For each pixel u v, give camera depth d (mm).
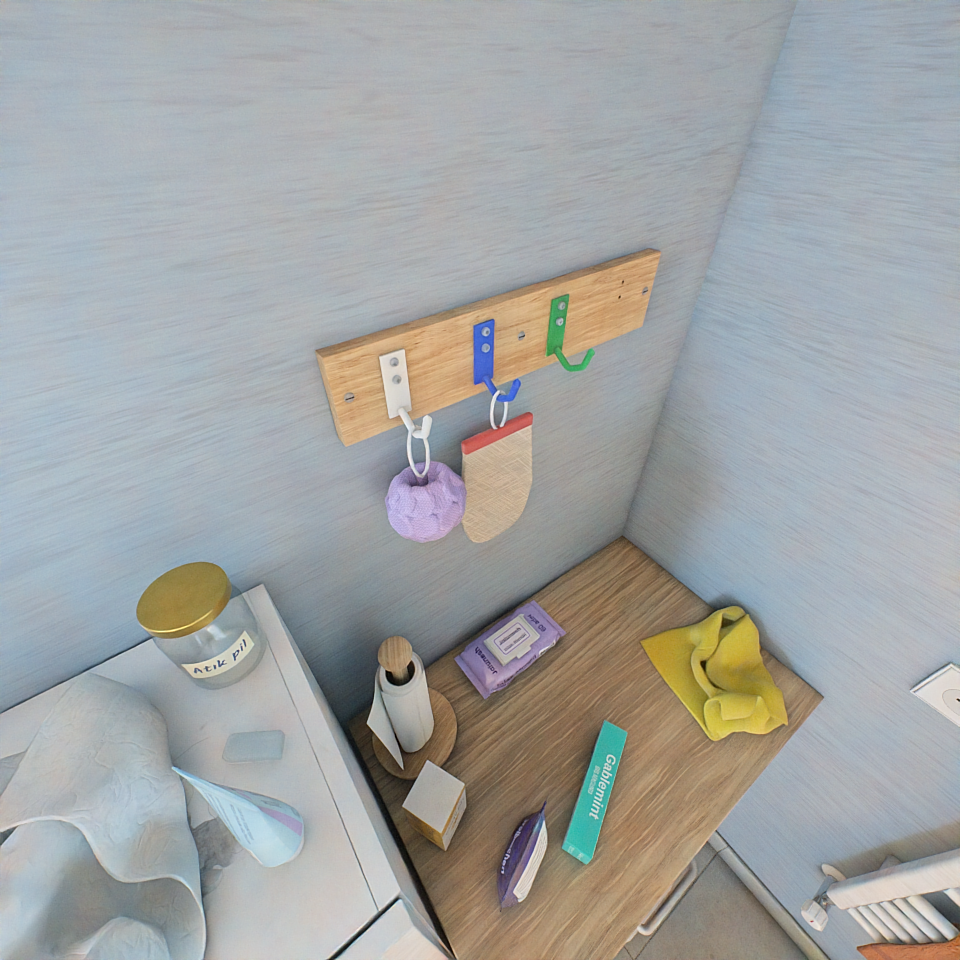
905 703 763
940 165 500
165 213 313
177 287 339
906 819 853
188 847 349
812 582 803
